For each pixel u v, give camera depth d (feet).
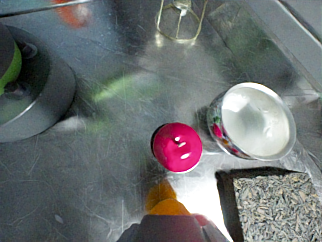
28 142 0.495
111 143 0.531
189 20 0.821
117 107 0.582
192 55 0.733
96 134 0.535
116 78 0.628
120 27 0.733
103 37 0.696
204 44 0.772
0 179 0.449
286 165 0.595
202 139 0.584
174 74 0.677
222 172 0.549
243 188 0.465
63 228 0.429
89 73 0.618
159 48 0.720
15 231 0.412
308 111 0.552
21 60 0.405
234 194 0.461
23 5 0.697
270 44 0.575
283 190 0.481
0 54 0.327
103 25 0.722
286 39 0.637
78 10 0.734
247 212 0.443
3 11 0.669
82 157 0.502
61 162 0.488
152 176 0.511
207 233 0.271
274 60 0.588
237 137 0.605
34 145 0.494
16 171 0.462
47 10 0.706
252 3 0.703
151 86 0.638
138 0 0.821
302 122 0.590
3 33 0.347
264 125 0.566
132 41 0.712
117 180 0.492
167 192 0.500
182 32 0.780
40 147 0.495
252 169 0.570
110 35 0.706
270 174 0.506
